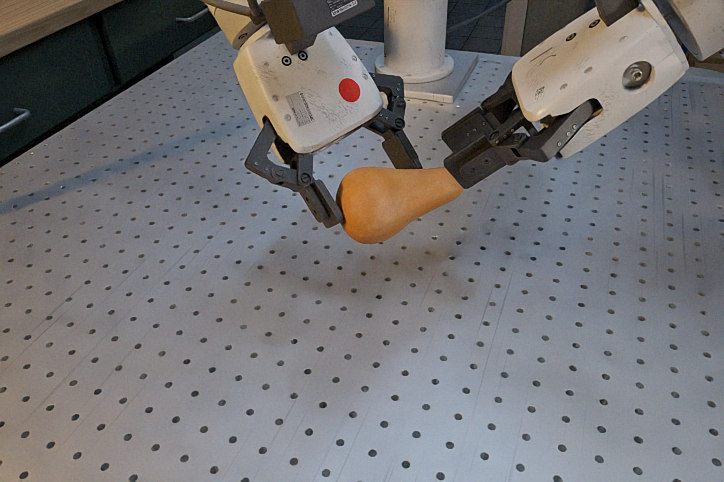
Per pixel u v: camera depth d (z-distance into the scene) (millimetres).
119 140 794
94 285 565
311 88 474
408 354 485
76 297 553
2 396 466
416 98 863
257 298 544
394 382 464
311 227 626
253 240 612
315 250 596
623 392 449
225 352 494
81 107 1123
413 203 484
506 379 462
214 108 861
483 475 400
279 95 464
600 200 647
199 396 459
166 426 439
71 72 1085
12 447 429
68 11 1032
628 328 500
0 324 528
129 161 749
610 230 605
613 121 395
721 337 488
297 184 475
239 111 851
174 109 863
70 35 1067
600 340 490
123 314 533
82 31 1091
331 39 489
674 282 542
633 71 378
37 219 655
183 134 801
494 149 434
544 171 697
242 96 891
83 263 592
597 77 378
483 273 560
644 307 518
